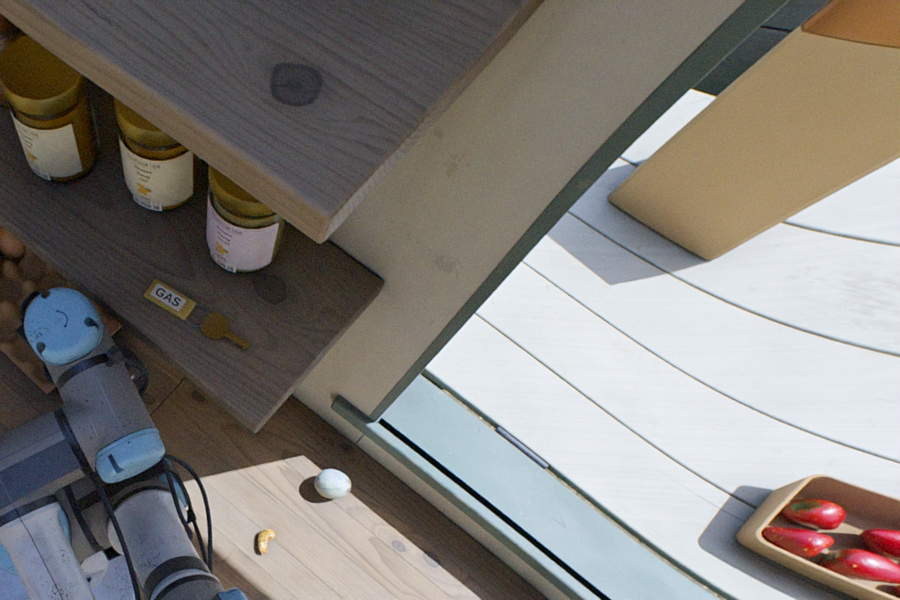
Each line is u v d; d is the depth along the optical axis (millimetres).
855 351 832
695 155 797
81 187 604
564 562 773
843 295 849
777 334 840
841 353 832
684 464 800
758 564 770
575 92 344
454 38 285
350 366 750
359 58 283
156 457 530
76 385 519
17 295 972
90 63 294
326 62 283
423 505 893
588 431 811
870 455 802
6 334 957
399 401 824
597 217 886
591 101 343
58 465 506
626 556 774
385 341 657
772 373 828
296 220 281
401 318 608
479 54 284
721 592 768
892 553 752
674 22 311
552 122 361
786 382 824
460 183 436
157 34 287
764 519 748
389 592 865
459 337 844
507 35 296
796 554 755
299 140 273
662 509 786
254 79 281
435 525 886
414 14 288
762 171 780
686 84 319
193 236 590
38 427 513
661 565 771
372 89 279
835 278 855
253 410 549
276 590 866
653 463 801
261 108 277
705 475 796
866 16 774
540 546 778
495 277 480
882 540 752
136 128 495
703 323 846
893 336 835
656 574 769
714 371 830
